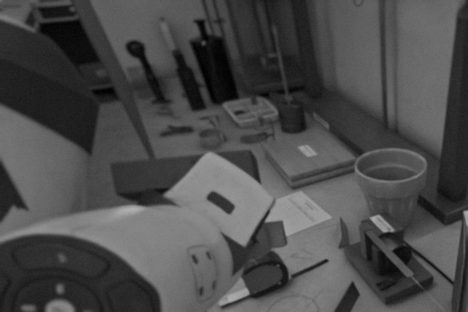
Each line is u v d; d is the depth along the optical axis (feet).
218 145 3.500
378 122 3.716
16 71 0.588
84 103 0.696
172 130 3.717
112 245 0.567
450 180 2.575
